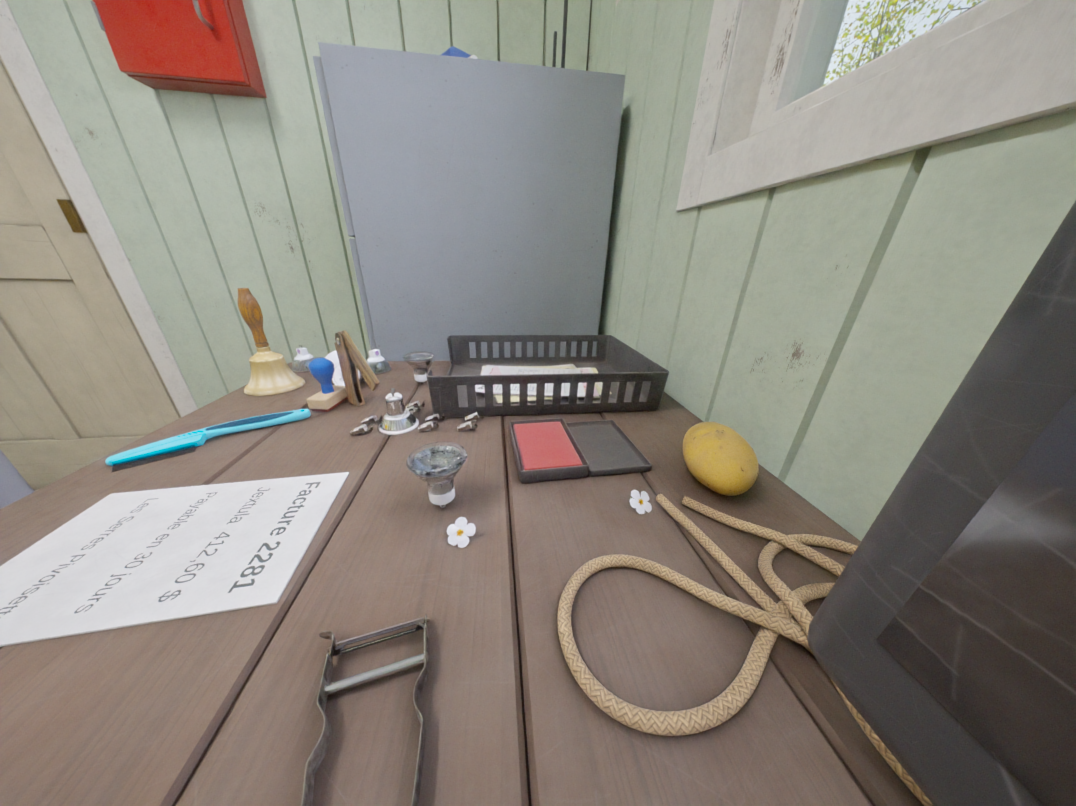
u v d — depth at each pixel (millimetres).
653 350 643
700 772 141
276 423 412
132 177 976
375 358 607
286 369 527
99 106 904
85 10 829
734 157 405
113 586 210
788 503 303
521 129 678
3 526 255
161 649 179
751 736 152
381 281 766
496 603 208
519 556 241
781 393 357
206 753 144
